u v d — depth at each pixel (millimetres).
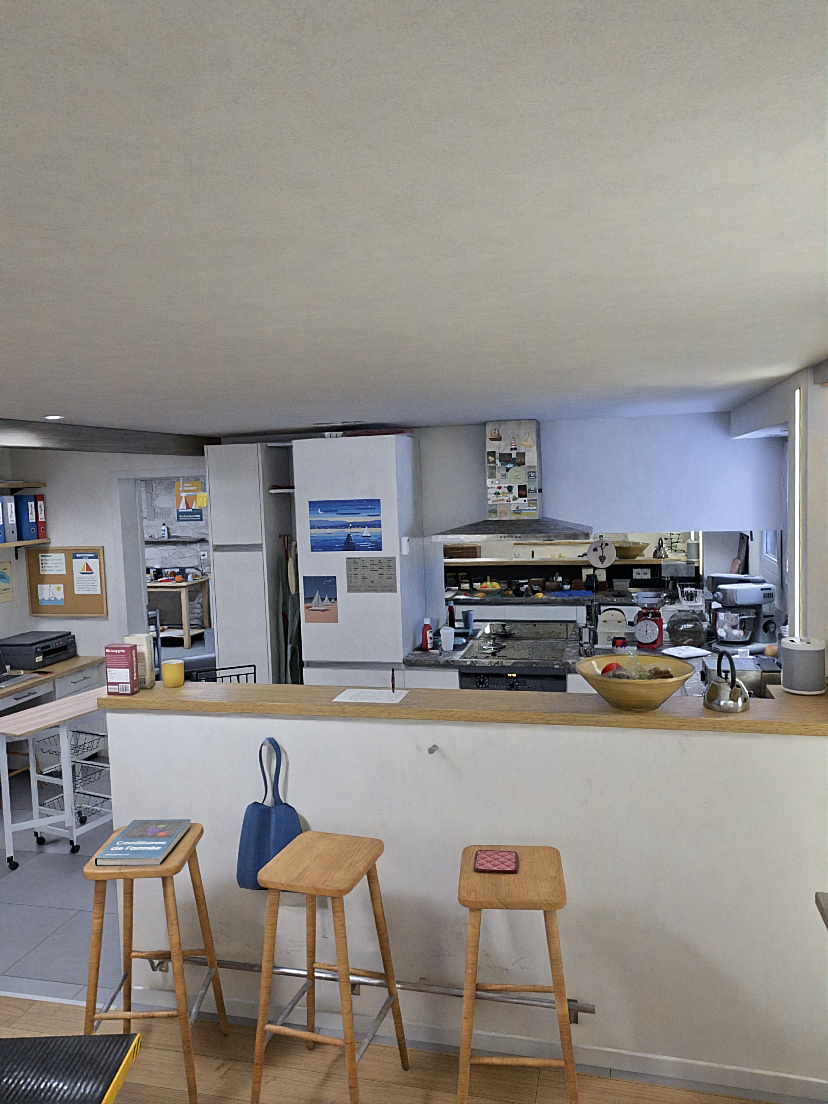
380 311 1622
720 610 4728
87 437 4189
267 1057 2804
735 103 763
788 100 762
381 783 2821
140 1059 2822
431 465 5238
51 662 5708
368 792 2836
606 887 2661
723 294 1586
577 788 2657
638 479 4935
